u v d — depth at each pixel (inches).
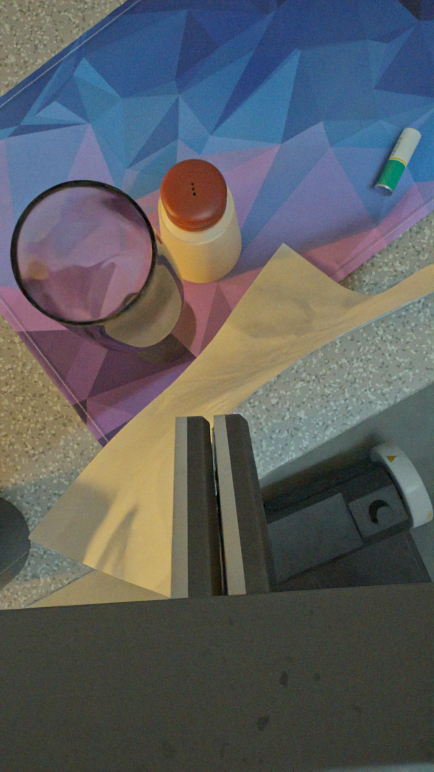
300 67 15.62
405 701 2.47
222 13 15.68
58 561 15.60
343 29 15.62
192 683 2.55
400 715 2.42
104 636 2.74
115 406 15.54
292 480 50.80
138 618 2.82
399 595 2.90
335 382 15.56
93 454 15.63
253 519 3.96
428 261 15.58
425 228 15.60
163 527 6.38
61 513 11.27
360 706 2.45
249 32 15.66
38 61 15.84
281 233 15.55
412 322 15.56
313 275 15.47
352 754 2.30
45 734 2.38
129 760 2.29
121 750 2.33
